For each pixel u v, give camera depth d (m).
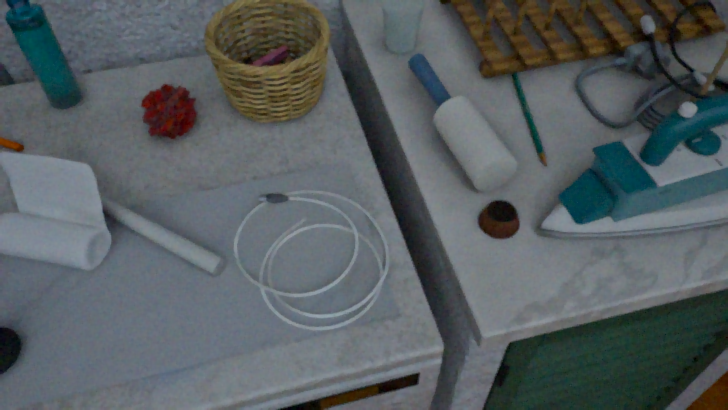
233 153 0.791
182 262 0.689
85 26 0.905
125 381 0.611
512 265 0.679
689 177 0.647
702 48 0.894
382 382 0.651
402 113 0.819
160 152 0.792
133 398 0.602
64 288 0.670
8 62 0.918
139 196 0.749
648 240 0.699
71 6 0.878
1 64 0.856
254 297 0.663
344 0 0.966
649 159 0.648
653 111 0.794
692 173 0.647
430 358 0.642
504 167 0.717
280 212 0.730
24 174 0.664
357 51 0.927
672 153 0.664
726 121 0.624
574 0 0.964
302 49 0.863
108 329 0.642
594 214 0.665
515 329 0.636
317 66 0.783
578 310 0.647
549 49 0.860
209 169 0.775
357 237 0.701
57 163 0.646
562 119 0.812
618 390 0.990
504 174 0.728
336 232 0.713
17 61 0.920
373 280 0.675
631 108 0.823
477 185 0.724
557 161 0.769
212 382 0.611
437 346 0.634
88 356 0.624
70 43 0.919
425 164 0.766
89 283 0.674
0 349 0.615
